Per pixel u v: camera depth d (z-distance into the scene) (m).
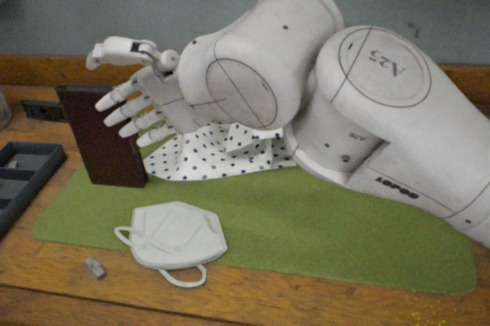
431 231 0.576
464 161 0.296
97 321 0.519
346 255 0.558
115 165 0.671
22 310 0.540
